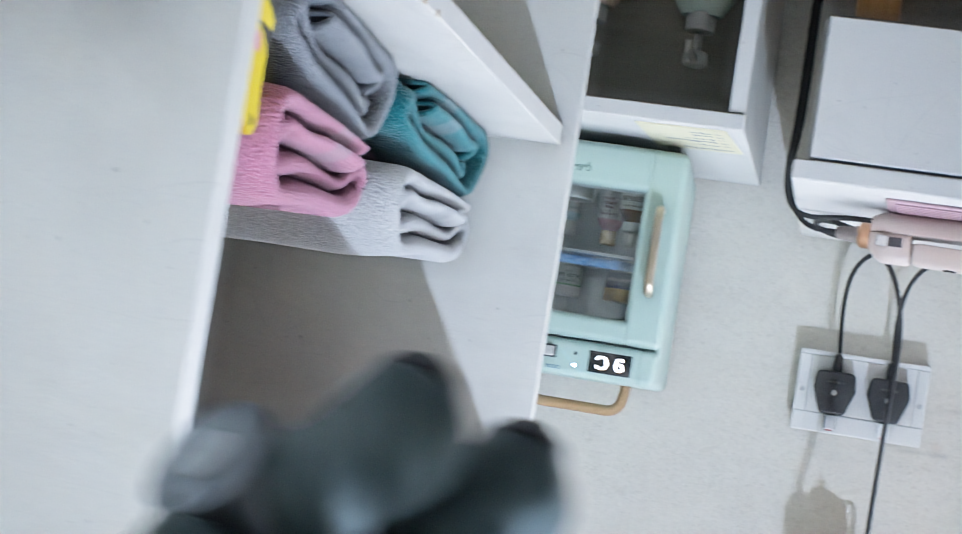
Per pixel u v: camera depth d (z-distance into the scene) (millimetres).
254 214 1287
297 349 1544
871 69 1474
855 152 1470
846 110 1476
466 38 1115
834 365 1849
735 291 1929
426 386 180
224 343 1560
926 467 1864
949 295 1875
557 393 1964
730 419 1917
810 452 1894
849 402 1836
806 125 1928
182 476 185
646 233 1679
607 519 1938
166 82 700
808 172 1476
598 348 1680
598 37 1974
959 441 1859
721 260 1936
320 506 179
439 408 179
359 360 1530
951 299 1875
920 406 1838
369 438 177
